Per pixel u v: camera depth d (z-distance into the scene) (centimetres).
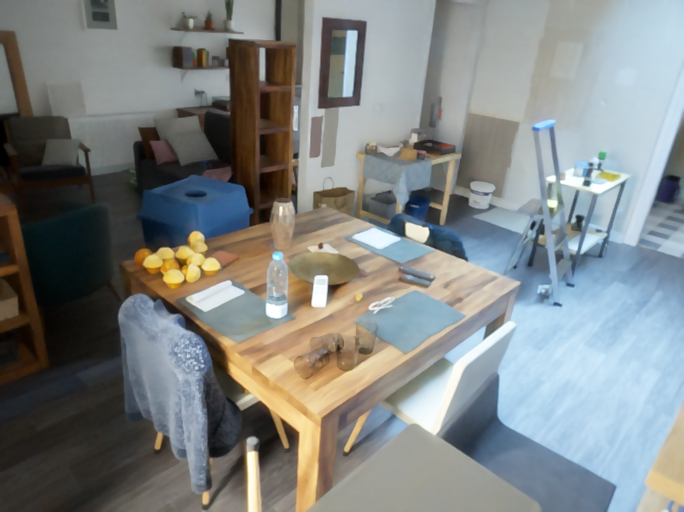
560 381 296.1
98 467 217.7
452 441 130.1
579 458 242.1
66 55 531.8
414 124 520.4
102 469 216.9
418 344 186.8
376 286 227.1
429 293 224.6
